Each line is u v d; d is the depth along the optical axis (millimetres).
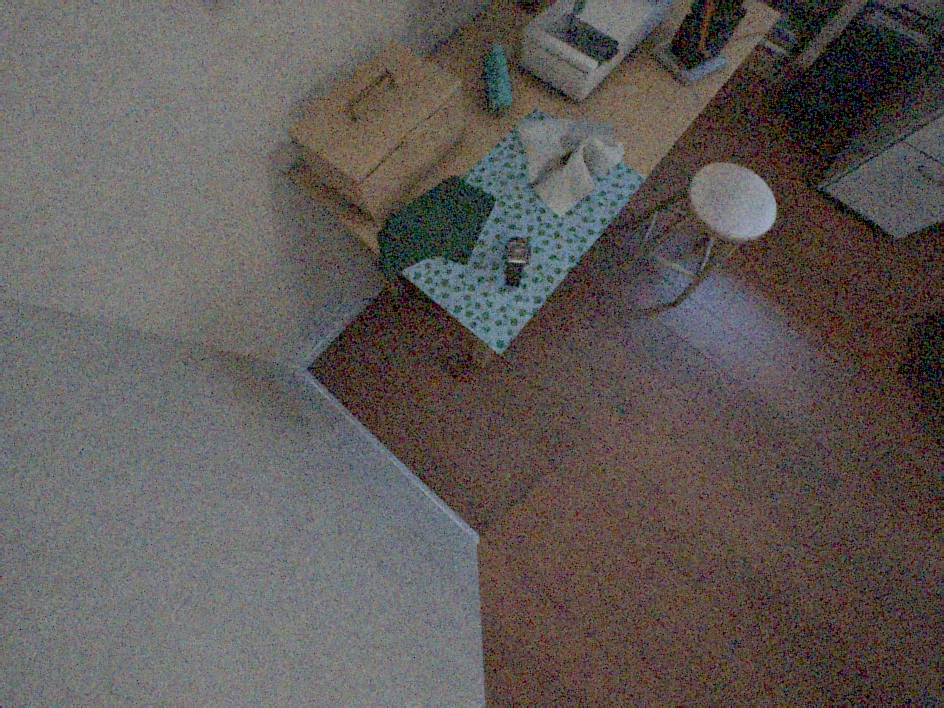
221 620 308
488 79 655
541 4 769
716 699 1003
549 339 1314
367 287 1275
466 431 1229
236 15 434
